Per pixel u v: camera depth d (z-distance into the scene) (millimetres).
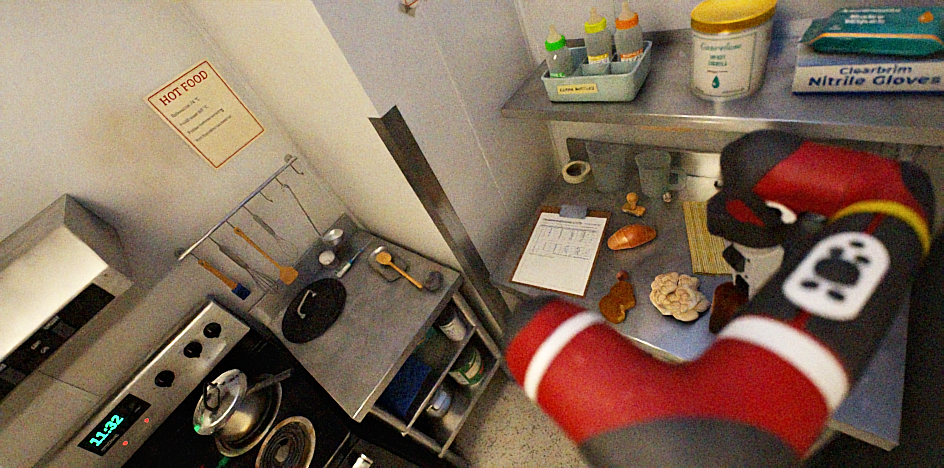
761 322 294
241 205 1193
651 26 898
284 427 1023
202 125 1104
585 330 321
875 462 774
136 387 1046
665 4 844
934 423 597
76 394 1003
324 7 662
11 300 618
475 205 1110
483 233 1169
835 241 324
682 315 813
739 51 616
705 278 882
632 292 907
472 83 989
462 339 1367
